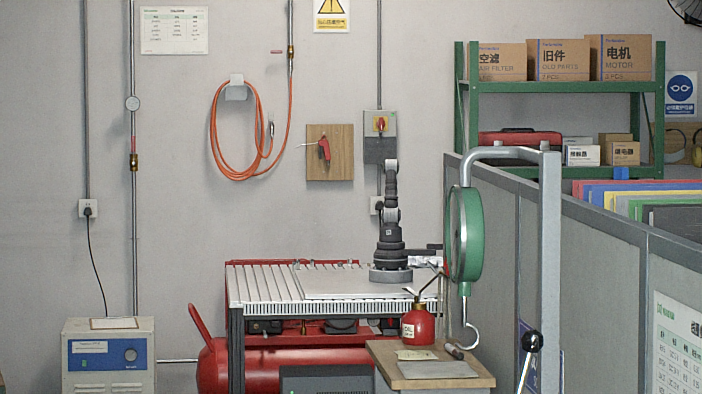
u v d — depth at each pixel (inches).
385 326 304.75
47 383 311.86
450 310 164.66
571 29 316.18
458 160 165.44
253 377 298.20
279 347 301.04
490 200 149.40
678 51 318.60
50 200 309.09
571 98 317.28
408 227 316.22
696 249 90.12
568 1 315.67
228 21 309.62
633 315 102.83
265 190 312.92
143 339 292.66
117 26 307.67
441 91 314.68
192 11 308.61
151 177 310.60
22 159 307.96
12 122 307.22
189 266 312.69
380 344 157.61
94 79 308.05
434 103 314.74
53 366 311.71
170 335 313.41
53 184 308.90
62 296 310.79
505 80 301.73
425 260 281.94
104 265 311.09
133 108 305.42
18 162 307.93
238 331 245.34
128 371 293.02
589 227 113.60
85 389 292.50
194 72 309.77
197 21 308.86
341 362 300.26
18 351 310.82
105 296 311.59
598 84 299.70
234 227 312.92
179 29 308.65
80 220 309.95
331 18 311.28
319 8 310.90
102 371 292.57
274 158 312.59
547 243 109.81
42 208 309.07
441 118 315.11
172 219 311.64
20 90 306.88
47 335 311.11
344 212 314.76
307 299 245.84
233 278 268.37
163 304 312.79
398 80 313.70
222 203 312.32
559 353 110.53
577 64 302.85
